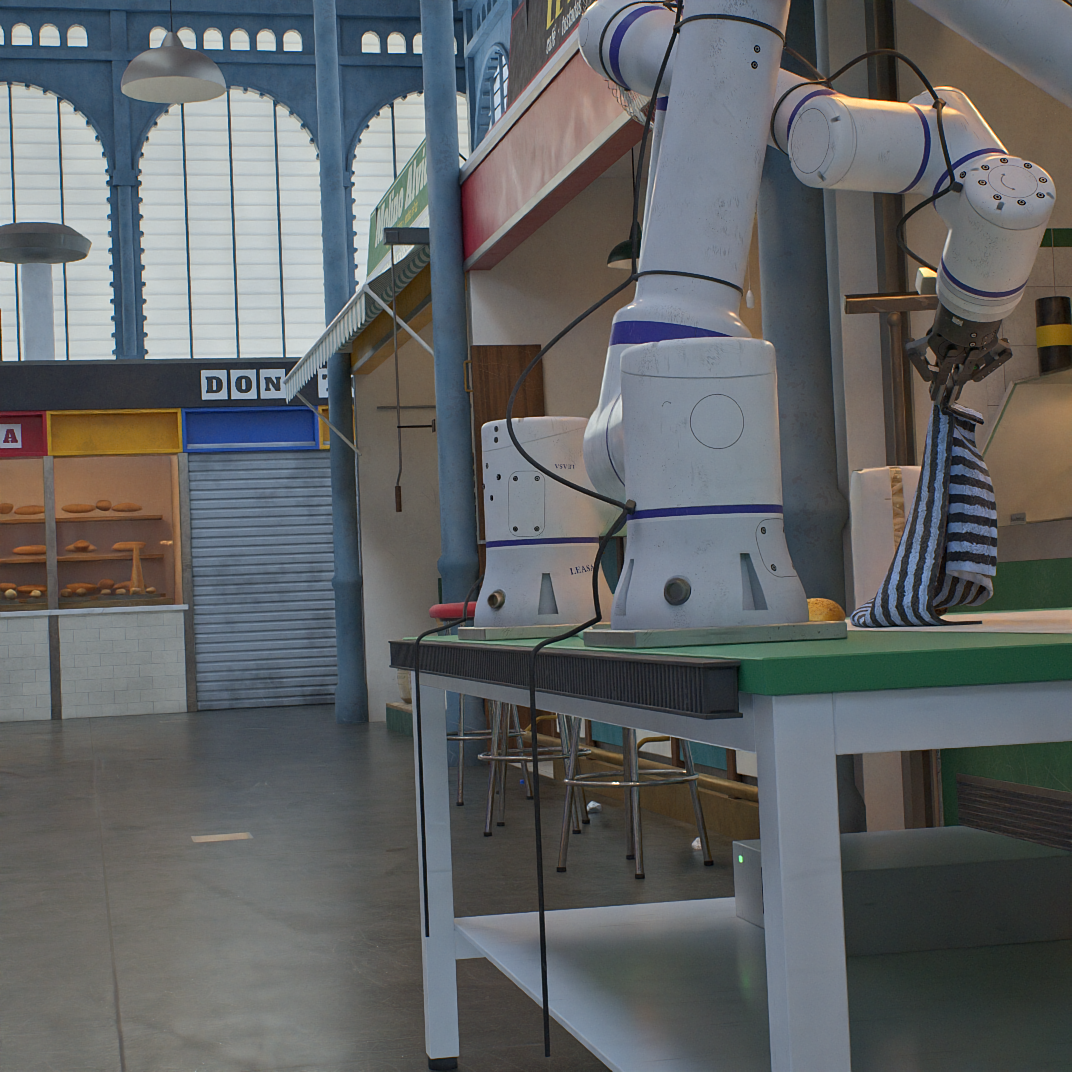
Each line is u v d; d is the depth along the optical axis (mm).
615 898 5089
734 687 1558
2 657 15851
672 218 2210
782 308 4977
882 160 2214
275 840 6722
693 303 2190
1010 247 2208
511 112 8539
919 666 1530
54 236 16551
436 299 9599
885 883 2857
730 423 1977
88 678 15987
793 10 4998
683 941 3027
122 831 7225
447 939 3296
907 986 2617
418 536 13725
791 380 4964
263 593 16359
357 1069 3319
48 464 15987
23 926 5056
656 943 3019
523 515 2747
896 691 1536
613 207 9808
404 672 12556
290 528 16422
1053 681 1563
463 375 9586
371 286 10202
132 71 9932
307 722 13867
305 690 16387
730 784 5732
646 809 7200
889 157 2216
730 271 2211
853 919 2845
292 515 16435
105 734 13476
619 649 1938
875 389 5033
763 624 1956
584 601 2737
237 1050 3505
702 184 2203
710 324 2176
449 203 9600
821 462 4959
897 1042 2298
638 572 1998
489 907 5028
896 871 2861
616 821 6852
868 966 2766
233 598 16295
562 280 9735
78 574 18144
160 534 18319
